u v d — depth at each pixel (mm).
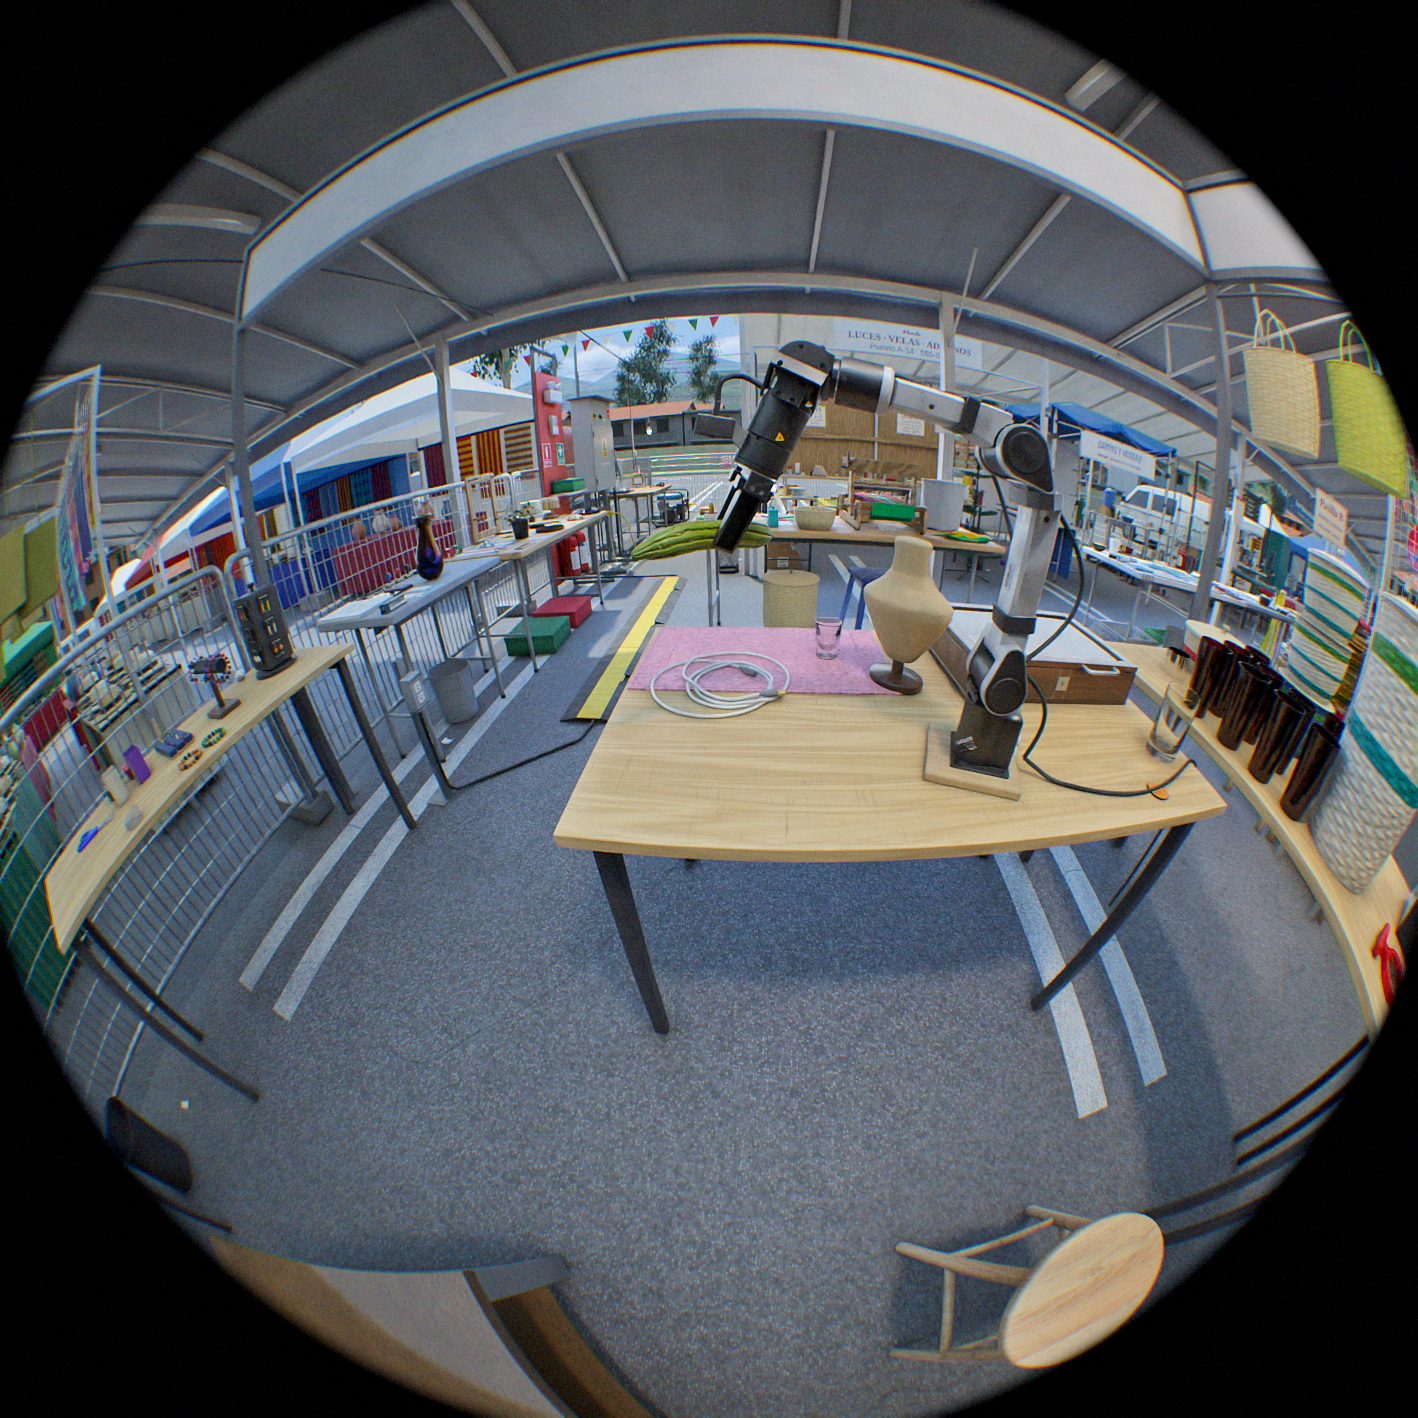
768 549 4981
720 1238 464
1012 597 456
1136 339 1572
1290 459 1392
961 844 468
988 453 404
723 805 554
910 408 390
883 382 378
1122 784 508
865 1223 458
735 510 476
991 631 516
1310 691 347
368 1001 867
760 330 5218
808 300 2301
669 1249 439
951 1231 384
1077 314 1655
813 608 2666
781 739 670
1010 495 436
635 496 5181
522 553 2159
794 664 874
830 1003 958
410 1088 683
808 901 1245
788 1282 354
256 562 1058
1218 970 632
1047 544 410
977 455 438
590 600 3479
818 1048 856
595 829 522
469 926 1152
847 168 1079
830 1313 265
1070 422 4230
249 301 550
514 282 1964
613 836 512
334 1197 326
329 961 942
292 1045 657
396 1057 747
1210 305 355
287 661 1050
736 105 404
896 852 478
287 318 1359
